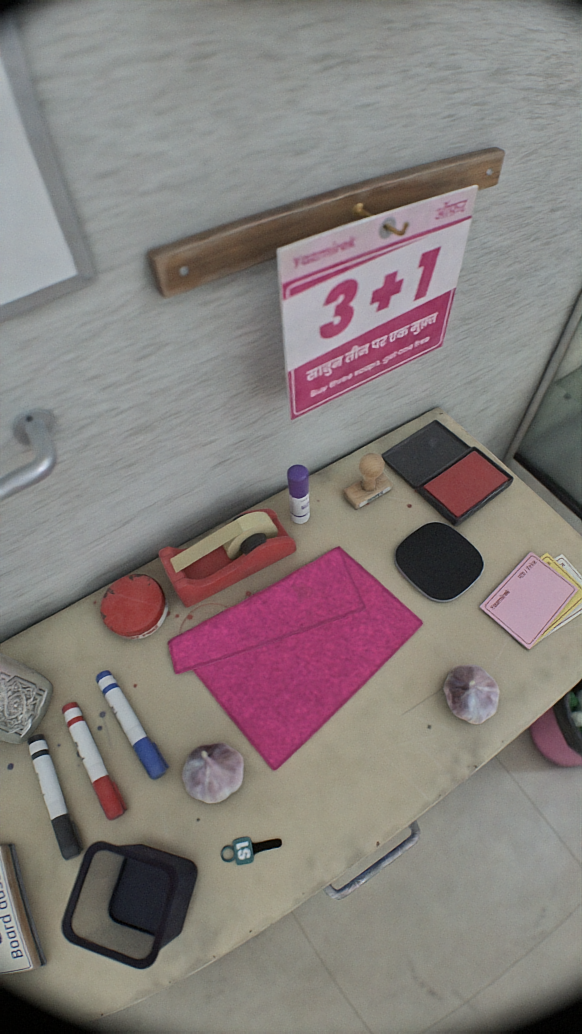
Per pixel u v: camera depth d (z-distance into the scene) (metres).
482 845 1.071
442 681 0.524
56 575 0.542
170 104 0.283
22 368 0.355
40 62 0.229
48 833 0.447
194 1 0.245
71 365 0.377
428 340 0.524
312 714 0.507
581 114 0.474
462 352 0.691
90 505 0.497
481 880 1.030
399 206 0.423
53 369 0.371
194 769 0.448
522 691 0.515
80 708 0.516
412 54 0.338
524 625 0.550
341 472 0.684
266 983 0.928
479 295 0.615
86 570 0.566
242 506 0.655
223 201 0.351
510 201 0.519
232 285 0.408
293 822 0.454
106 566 0.582
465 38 0.347
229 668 0.536
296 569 0.603
